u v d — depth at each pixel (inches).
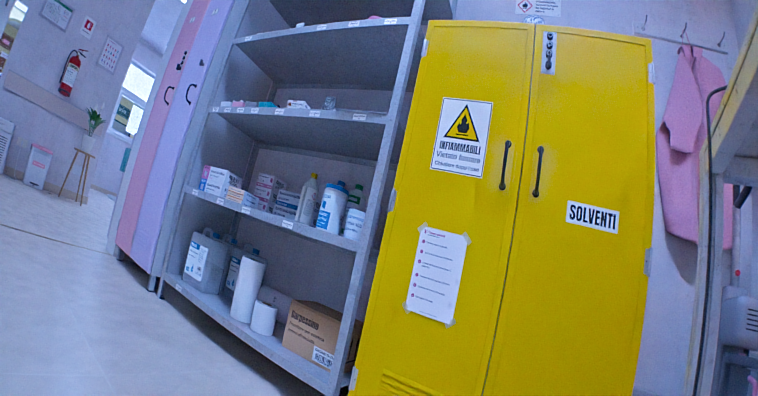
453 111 39.01
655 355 36.76
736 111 12.29
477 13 60.82
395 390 34.59
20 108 89.20
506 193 34.33
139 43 223.57
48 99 99.36
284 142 70.52
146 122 73.41
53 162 105.75
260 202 64.52
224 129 70.44
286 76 74.85
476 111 37.76
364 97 67.63
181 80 67.21
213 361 42.86
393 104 43.25
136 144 73.60
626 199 28.70
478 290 33.44
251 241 72.46
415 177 39.27
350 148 60.61
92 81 116.71
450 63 40.65
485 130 36.80
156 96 71.97
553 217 31.69
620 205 28.87
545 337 29.59
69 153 112.10
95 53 115.36
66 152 110.73
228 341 53.33
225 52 66.74
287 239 68.02
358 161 64.31
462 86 39.24
